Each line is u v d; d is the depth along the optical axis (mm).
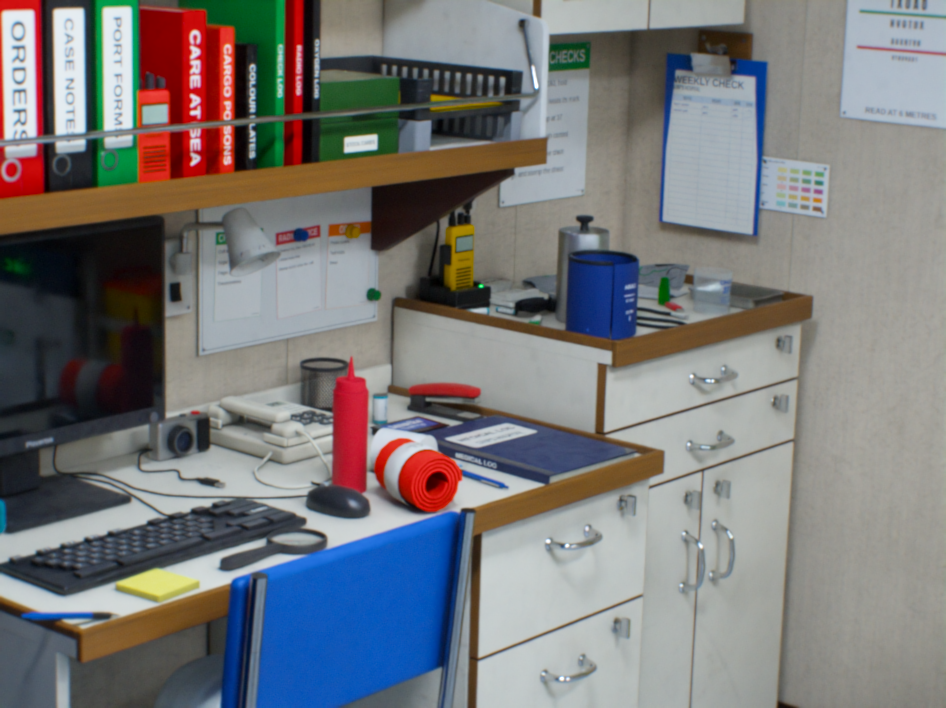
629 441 3501
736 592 3844
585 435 3423
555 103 3970
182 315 3344
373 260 3654
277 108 2982
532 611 3181
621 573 3346
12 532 2859
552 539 3181
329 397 3600
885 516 3904
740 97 3930
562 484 3137
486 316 3571
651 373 3516
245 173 2901
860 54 3785
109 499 2992
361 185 3083
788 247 3955
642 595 3407
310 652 2613
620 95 4129
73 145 2700
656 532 3609
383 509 3023
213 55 2914
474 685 3110
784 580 3970
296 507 3021
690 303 3818
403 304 3695
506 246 3937
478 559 3066
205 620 2613
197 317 3369
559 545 3169
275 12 2950
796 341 3856
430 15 3505
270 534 2850
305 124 3048
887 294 3829
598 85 4069
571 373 3465
